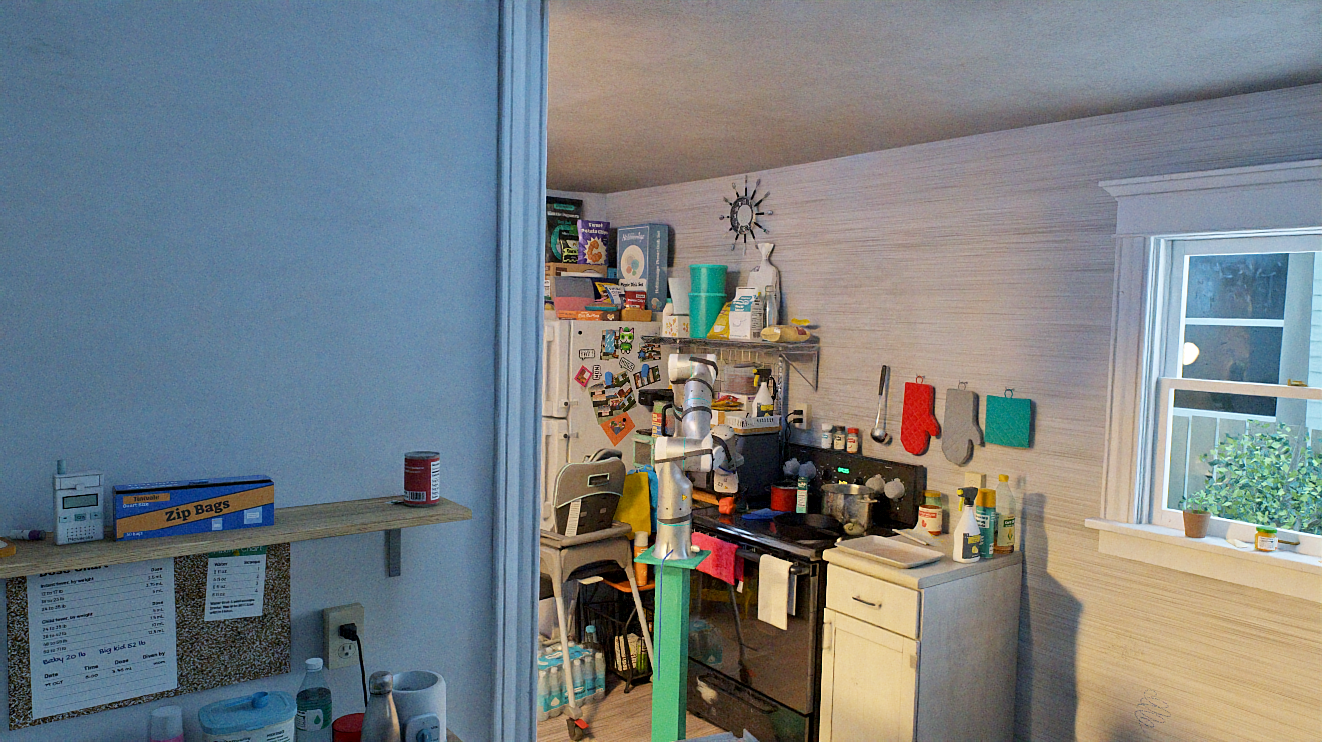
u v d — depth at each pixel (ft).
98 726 5.211
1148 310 9.783
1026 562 11.007
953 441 11.627
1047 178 10.697
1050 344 10.708
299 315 5.726
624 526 13.404
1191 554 9.453
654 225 15.858
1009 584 10.865
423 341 6.231
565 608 13.012
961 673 10.387
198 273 5.363
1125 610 10.068
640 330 15.608
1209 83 8.665
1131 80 8.652
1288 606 8.813
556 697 12.902
